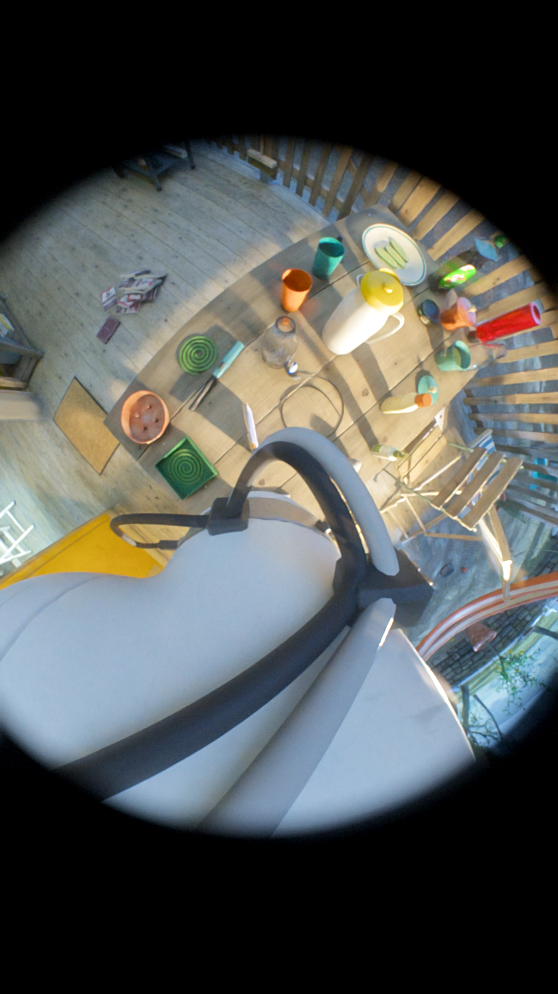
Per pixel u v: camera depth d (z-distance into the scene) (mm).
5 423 1152
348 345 401
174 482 572
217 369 462
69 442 1245
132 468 1319
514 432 779
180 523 56
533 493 804
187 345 459
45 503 1409
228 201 695
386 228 299
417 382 480
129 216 678
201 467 559
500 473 505
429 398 347
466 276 265
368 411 515
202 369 478
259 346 464
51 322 924
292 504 78
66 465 1302
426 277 359
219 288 958
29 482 1343
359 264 370
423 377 466
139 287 821
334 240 285
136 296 886
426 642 926
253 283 404
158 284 924
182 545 59
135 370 1113
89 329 988
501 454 528
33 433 1204
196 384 494
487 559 1690
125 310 953
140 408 503
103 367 1090
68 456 1279
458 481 658
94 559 1002
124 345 1052
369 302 244
